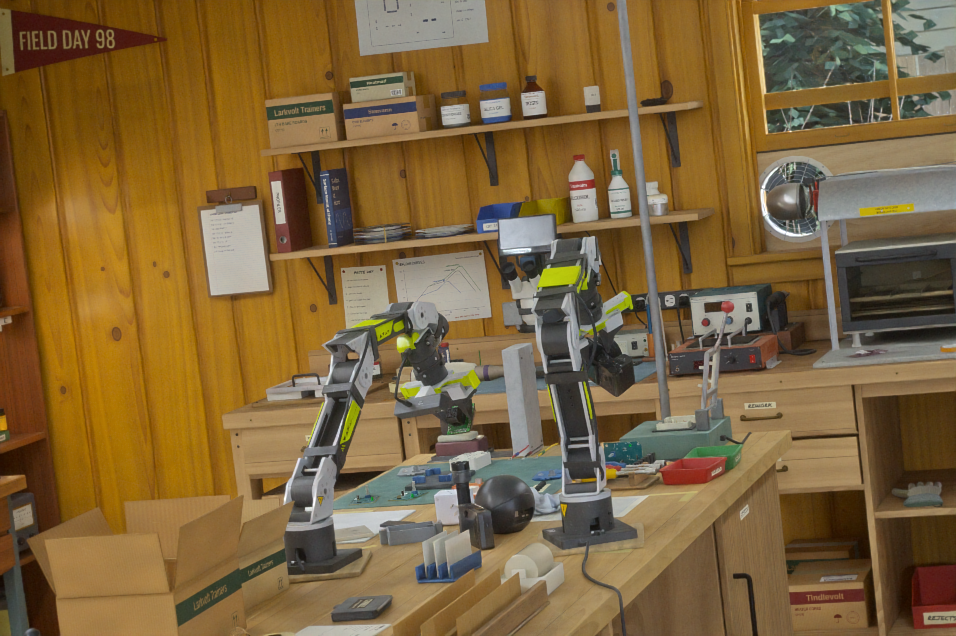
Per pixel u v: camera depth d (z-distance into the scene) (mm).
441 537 4188
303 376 7562
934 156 6949
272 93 7474
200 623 3730
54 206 7752
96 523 3921
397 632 3508
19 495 7747
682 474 4799
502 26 7218
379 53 7345
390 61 7341
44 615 7884
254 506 4221
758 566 5062
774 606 5184
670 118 7087
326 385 4460
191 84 7552
